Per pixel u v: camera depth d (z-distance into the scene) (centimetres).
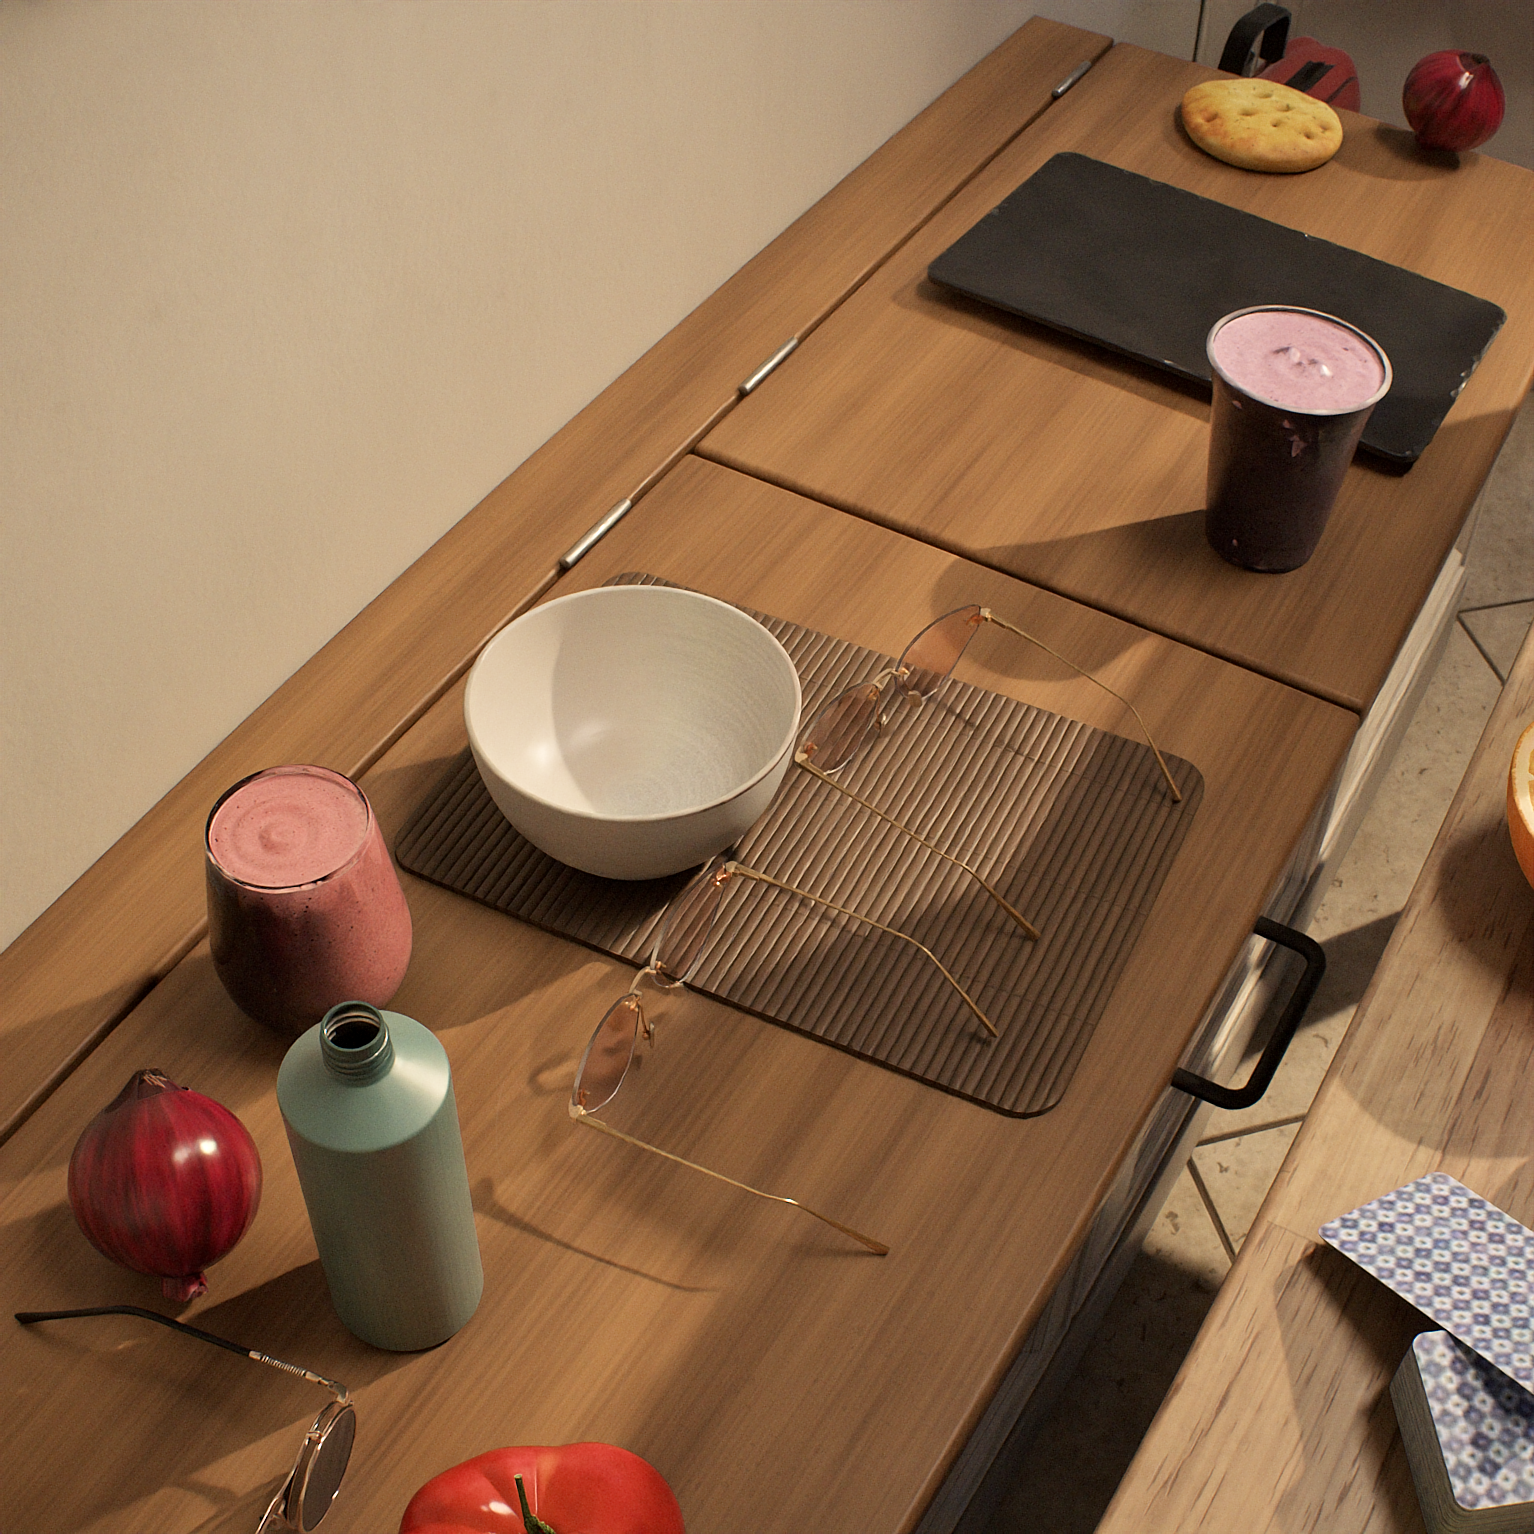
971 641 107.6
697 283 128.1
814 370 124.1
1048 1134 86.2
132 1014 89.0
